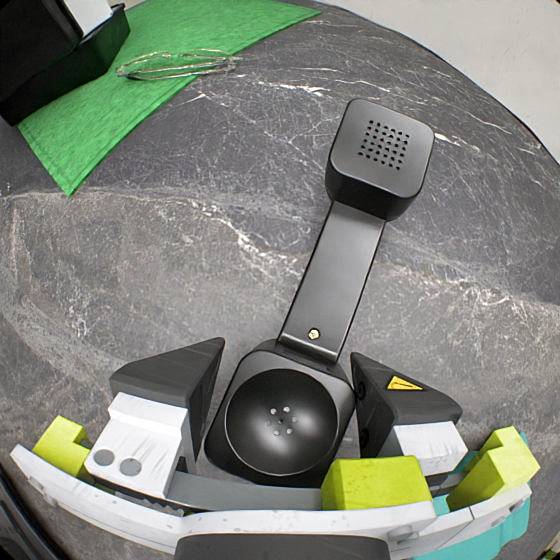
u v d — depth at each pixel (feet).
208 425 0.510
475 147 0.704
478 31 0.602
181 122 0.727
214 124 0.718
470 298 0.573
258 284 0.589
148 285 0.591
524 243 0.612
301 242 0.613
